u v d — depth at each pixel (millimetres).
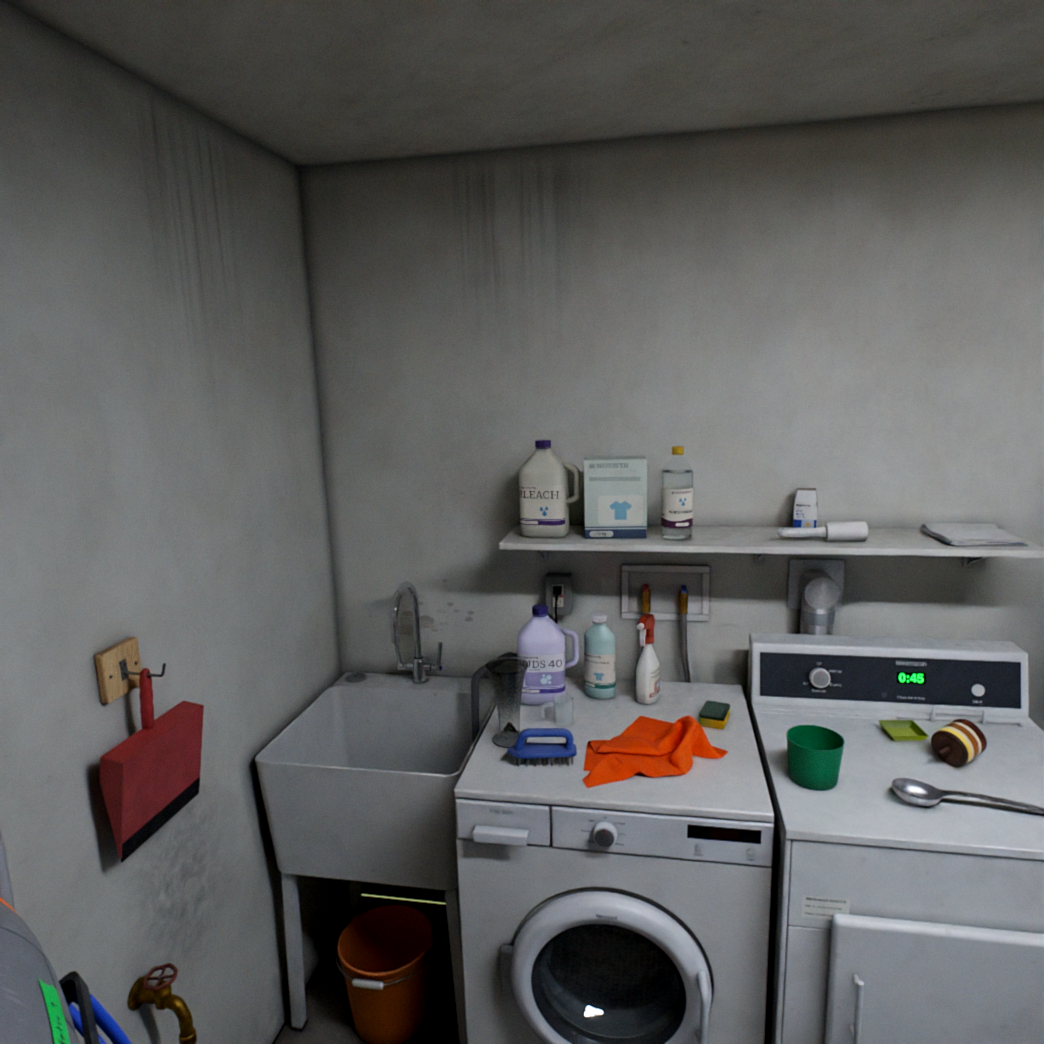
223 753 1817
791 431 2059
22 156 1234
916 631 2108
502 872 1653
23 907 1249
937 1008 1437
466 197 2092
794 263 1971
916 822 1463
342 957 2021
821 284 1970
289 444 2125
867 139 1882
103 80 1410
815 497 1987
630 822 1565
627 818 1564
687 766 1681
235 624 1863
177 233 1628
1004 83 1672
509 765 1724
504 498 2252
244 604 1903
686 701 2032
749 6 1284
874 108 1809
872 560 2090
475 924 1694
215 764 1785
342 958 2018
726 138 1940
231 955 1859
